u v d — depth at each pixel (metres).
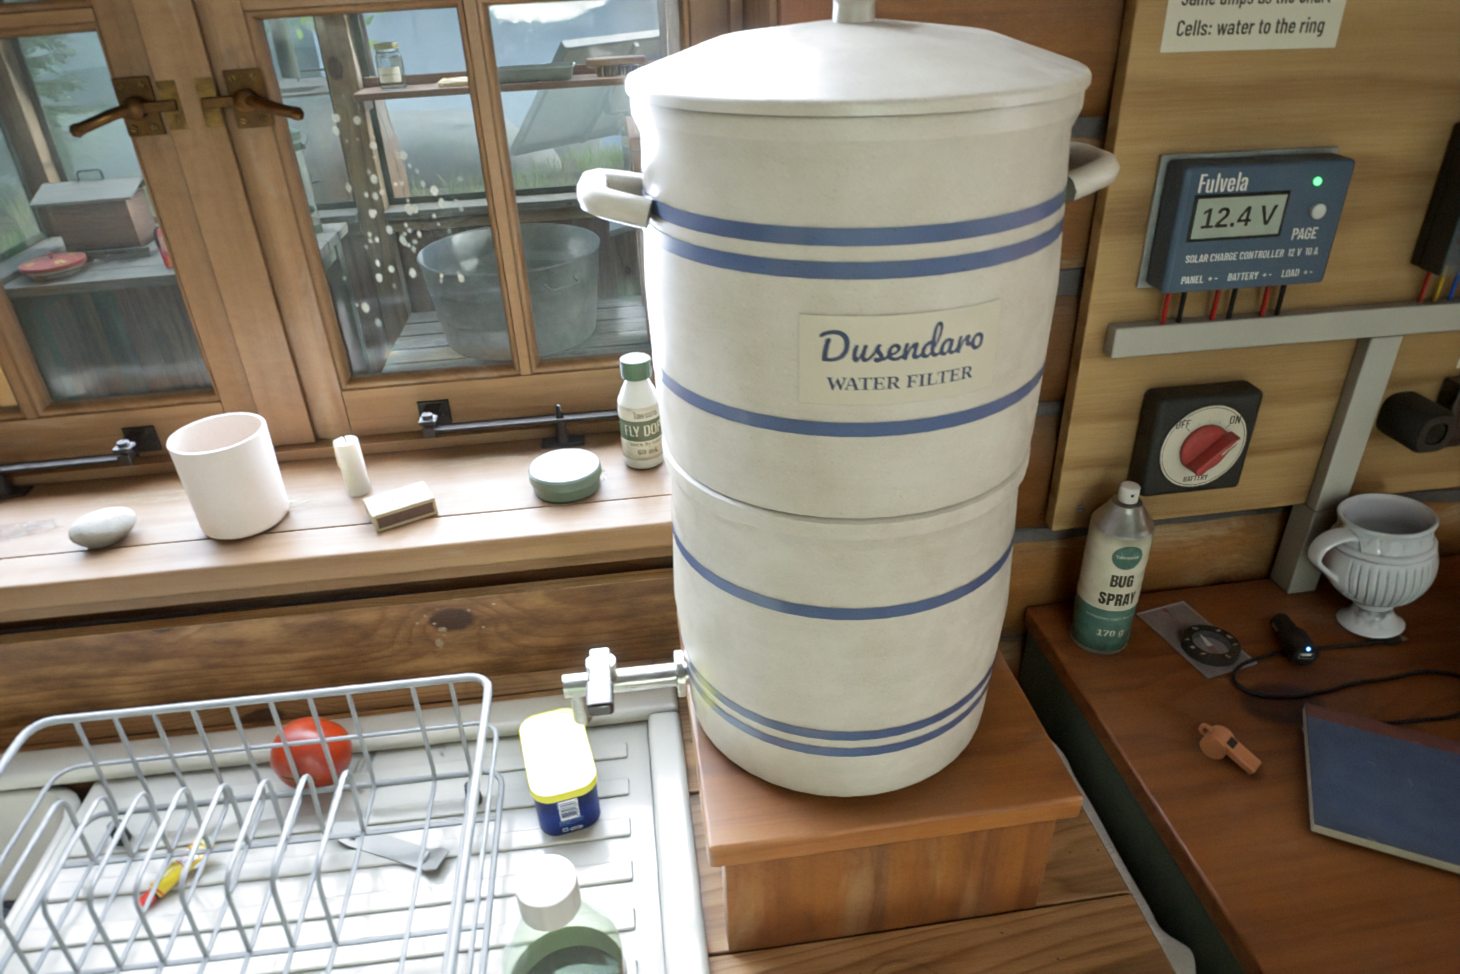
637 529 0.808
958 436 0.464
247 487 0.789
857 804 0.600
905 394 0.441
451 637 0.877
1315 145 0.745
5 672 0.832
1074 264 0.801
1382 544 0.850
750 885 0.612
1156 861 0.763
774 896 0.622
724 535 0.524
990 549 0.531
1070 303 0.818
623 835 0.736
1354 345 0.848
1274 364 0.846
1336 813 0.712
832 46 0.409
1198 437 0.828
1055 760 0.625
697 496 0.523
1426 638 0.905
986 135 0.389
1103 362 0.821
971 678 0.575
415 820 0.756
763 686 0.556
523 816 0.758
